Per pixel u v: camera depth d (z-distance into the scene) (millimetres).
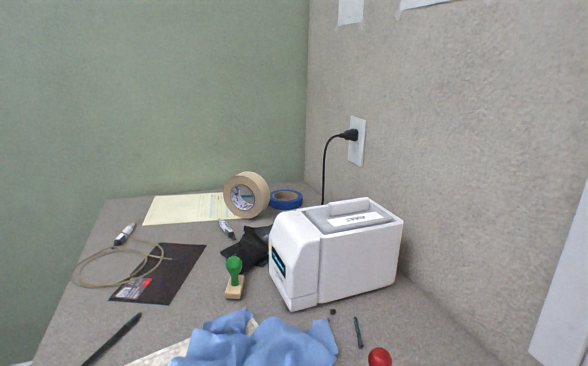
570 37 394
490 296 541
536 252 461
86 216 1107
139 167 1111
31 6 880
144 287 684
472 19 520
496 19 482
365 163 876
